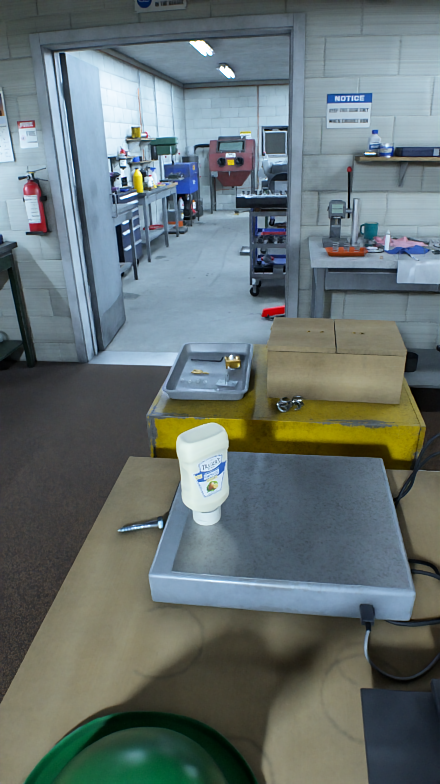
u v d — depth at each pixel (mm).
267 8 2584
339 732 514
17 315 3474
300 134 2833
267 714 535
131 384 3340
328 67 2673
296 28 2598
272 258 5686
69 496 2289
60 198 3178
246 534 705
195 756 390
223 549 680
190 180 9255
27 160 3108
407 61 2606
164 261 6774
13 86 2919
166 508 856
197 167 9809
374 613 622
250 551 675
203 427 691
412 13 2504
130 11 2671
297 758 493
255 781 467
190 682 572
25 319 3520
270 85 10406
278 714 535
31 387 3345
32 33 2776
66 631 638
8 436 2782
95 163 3618
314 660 593
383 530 700
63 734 519
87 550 771
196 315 4620
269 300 4981
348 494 775
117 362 3675
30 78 2888
